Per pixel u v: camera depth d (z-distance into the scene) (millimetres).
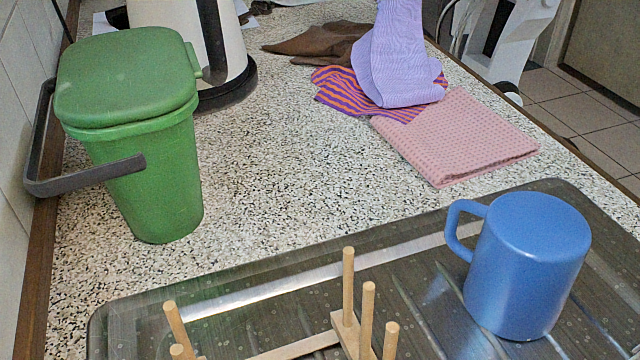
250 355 377
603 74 2338
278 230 477
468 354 372
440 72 686
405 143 558
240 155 574
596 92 2418
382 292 420
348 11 924
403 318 399
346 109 640
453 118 605
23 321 368
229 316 405
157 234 453
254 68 701
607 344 374
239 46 655
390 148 577
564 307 402
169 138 388
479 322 389
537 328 367
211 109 643
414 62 668
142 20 588
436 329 390
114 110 351
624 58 2205
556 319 373
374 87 670
